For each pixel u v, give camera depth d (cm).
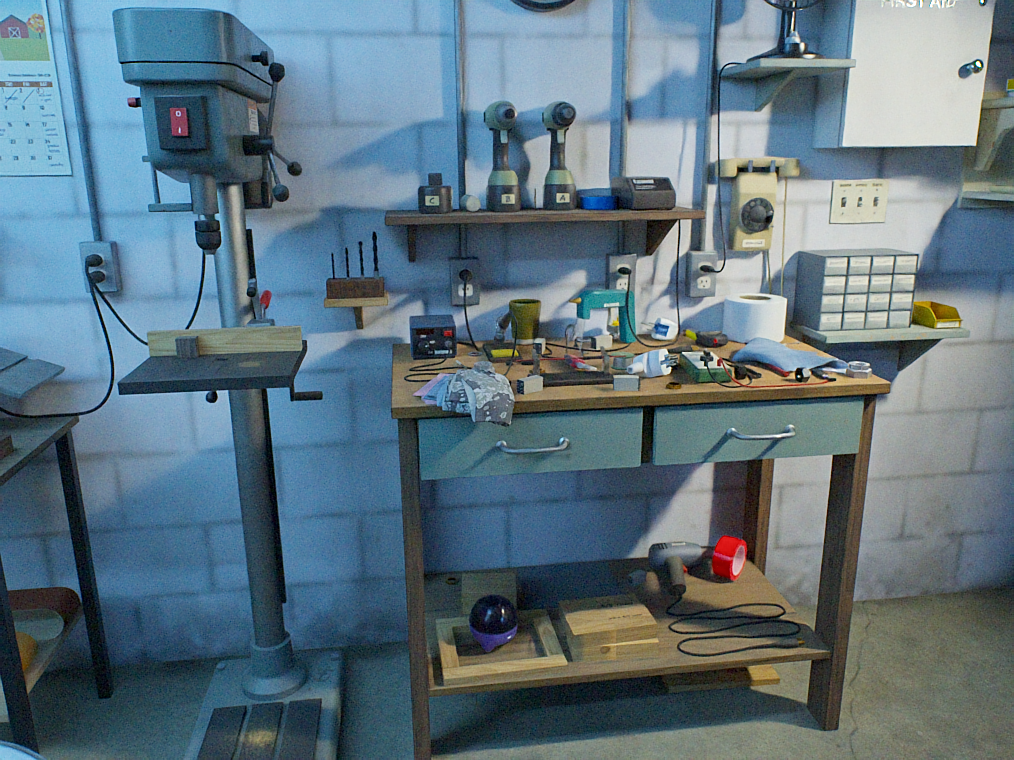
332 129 191.2
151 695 207.2
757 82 201.4
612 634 182.8
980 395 235.0
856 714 197.7
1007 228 222.3
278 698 192.4
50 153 183.6
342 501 216.2
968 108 196.1
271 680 193.4
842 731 191.9
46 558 209.0
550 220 180.6
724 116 203.3
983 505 245.3
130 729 194.8
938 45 191.0
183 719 198.2
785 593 243.7
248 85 148.4
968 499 244.0
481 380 158.3
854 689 206.9
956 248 221.7
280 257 197.3
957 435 237.5
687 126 202.7
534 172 200.4
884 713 197.9
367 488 216.2
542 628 193.2
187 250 193.9
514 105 195.6
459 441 157.8
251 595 190.4
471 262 199.9
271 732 179.8
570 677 178.4
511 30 191.0
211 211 149.1
